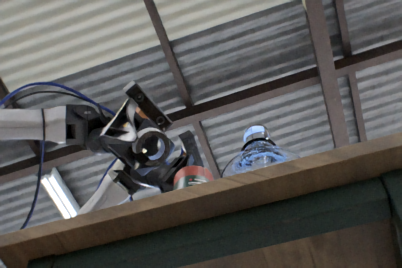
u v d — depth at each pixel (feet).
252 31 9.823
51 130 3.694
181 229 2.254
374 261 2.449
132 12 9.452
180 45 9.825
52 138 3.733
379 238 2.364
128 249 2.257
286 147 11.343
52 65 9.875
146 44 9.764
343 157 2.117
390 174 2.128
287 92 9.963
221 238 2.154
